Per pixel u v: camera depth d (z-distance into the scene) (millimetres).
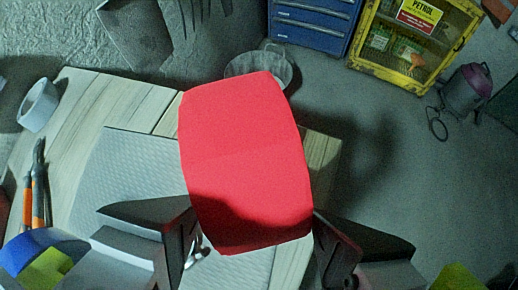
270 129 80
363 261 52
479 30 847
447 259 838
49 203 173
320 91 1360
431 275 814
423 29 873
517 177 996
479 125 1248
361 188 1072
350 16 1085
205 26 821
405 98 1345
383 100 1332
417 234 934
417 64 1119
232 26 1053
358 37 1173
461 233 893
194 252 156
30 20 166
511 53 745
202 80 996
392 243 57
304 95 1345
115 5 309
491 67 1003
